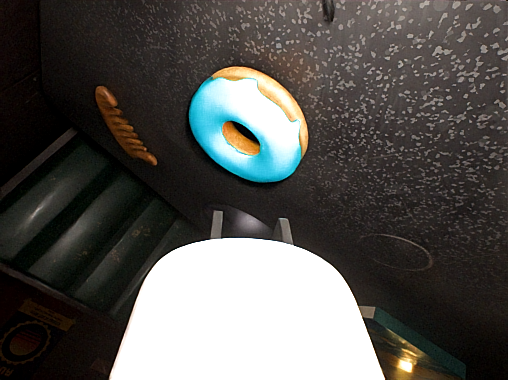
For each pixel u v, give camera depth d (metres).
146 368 0.054
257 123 0.156
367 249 0.277
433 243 0.217
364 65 0.134
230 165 0.219
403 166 0.171
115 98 0.285
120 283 0.804
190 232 0.964
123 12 0.186
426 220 0.200
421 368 0.539
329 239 0.301
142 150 0.344
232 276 0.067
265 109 0.151
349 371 0.056
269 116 0.152
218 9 0.149
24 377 2.014
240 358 0.052
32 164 0.683
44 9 0.228
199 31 0.167
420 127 0.145
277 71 0.162
